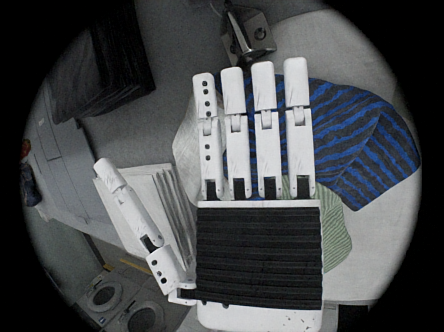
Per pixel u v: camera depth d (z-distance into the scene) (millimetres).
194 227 346
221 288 99
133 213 131
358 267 229
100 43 195
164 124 285
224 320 97
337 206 205
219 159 120
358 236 214
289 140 107
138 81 243
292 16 159
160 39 231
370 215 198
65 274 2851
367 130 137
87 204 524
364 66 149
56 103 254
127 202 132
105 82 194
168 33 222
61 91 238
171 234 296
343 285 250
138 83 245
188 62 227
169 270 118
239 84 108
